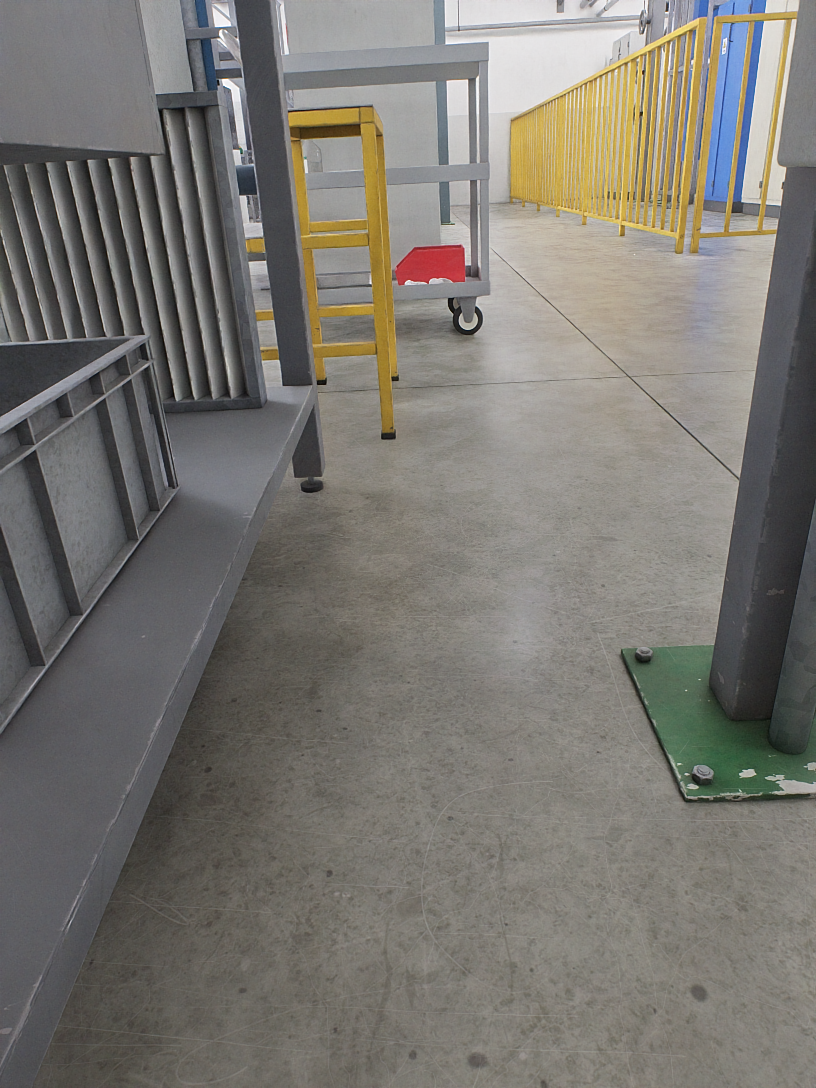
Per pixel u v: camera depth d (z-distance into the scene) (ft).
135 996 1.663
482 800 2.127
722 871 1.874
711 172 23.640
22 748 1.487
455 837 2.014
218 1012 1.621
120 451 2.231
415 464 4.602
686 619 2.904
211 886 1.914
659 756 2.246
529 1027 1.559
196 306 3.455
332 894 1.874
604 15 33.682
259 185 3.564
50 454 1.811
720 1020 1.551
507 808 2.095
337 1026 1.581
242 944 1.763
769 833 1.971
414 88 10.219
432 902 1.838
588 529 3.661
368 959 1.713
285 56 6.862
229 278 3.464
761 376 1.999
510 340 7.743
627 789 2.135
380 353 4.824
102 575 2.059
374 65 6.893
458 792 2.159
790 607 2.142
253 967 1.710
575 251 15.222
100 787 1.378
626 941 1.719
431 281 8.016
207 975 1.699
